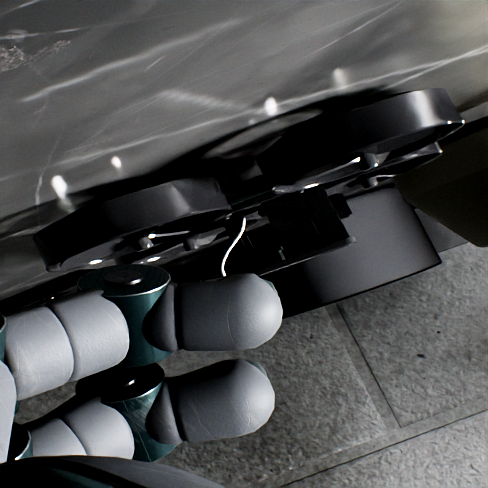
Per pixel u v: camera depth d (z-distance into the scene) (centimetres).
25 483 6.3
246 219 24.7
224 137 18.4
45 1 8.4
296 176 18.3
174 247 25.7
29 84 10.7
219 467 74.4
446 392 77.2
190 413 13.4
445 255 79.7
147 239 20.4
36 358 12.2
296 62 14.1
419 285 79.0
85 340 12.6
